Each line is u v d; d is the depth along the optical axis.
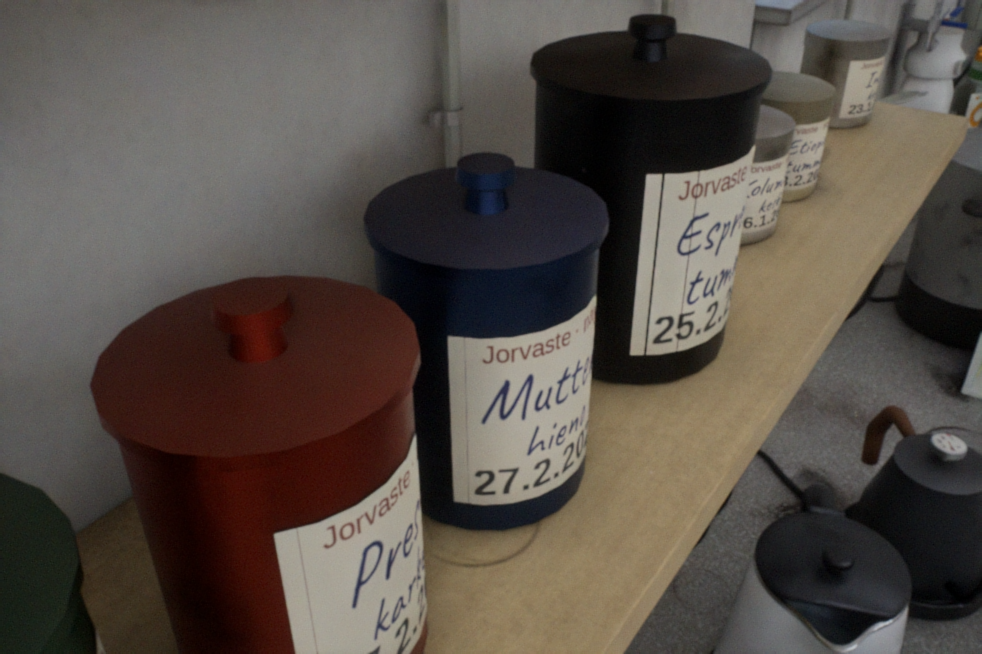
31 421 0.357
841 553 0.693
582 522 0.392
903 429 0.988
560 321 0.341
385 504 0.270
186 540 0.256
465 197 0.350
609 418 0.453
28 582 0.194
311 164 0.445
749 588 0.732
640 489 0.410
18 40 0.308
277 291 0.262
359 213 0.487
